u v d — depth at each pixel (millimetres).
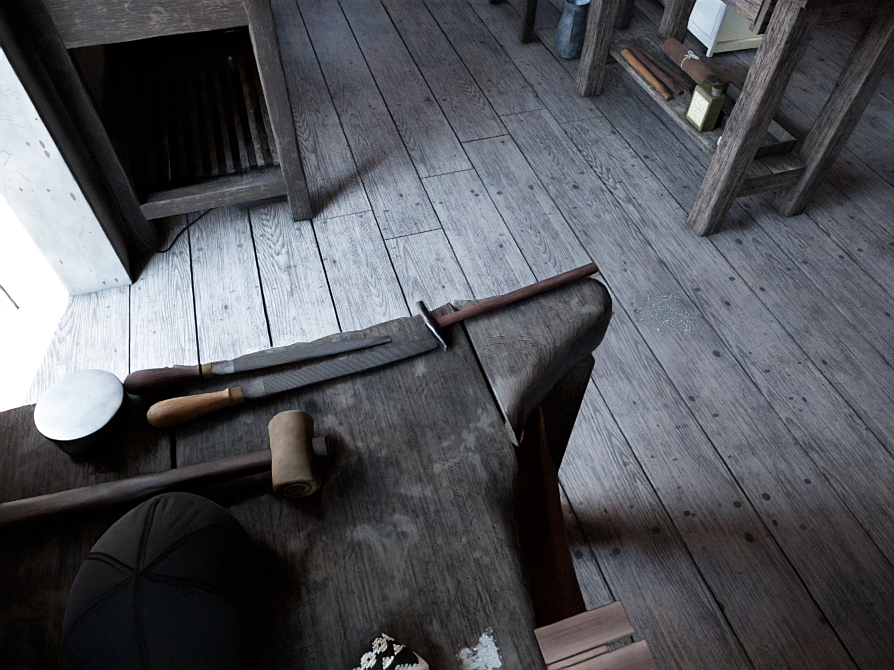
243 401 734
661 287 1970
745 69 2835
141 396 748
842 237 2129
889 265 2046
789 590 1391
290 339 1820
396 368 780
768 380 1749
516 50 2920
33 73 1552
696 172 2348
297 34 2991
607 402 1697
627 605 1366
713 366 1778
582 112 2596
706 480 1556
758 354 1807
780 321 1888
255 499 668
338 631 587
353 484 681
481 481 685
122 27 1532
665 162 2385
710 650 1311
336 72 2773
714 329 1866
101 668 476
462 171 2334
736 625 1343
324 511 661
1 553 629
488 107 2609
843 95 1855
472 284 1969
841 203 2244
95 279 1893
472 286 1963
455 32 3023
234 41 2915
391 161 2366
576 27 2761
